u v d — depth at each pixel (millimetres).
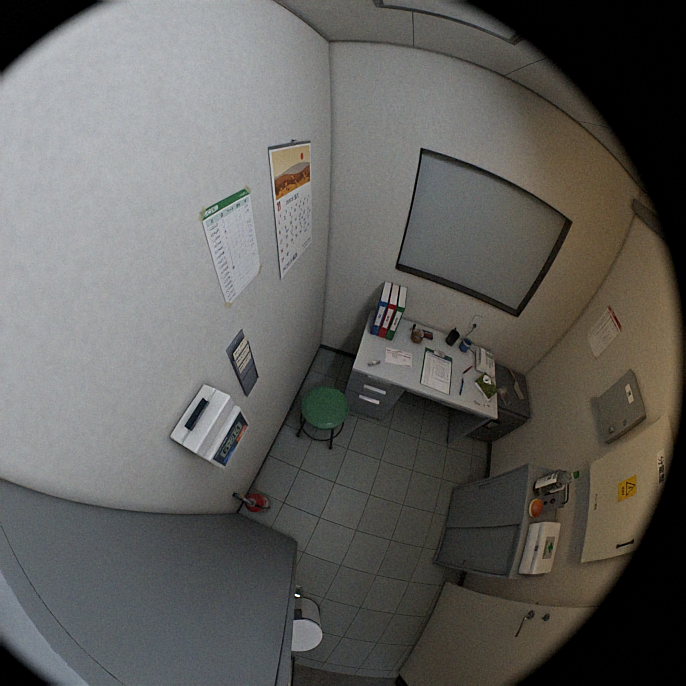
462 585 900
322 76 540
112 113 158
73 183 181
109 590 152
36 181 128
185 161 337
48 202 162
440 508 1395
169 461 622
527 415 1143
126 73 117
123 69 107
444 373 1347
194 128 305
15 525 114
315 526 1460
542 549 381
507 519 711
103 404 370
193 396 659
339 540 1378
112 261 306
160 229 370
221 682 76
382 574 1166
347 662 692
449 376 1330
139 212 311
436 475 1564
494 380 1273
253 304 826
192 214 424
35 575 77
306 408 1564
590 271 508
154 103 202
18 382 198
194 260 489
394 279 1457
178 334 526
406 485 1561
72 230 218
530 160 419
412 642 705
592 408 520
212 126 336
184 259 460
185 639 136
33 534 132
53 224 185
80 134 141
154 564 297
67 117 104
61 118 98
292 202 802
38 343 223
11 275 154
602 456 312
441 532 1274
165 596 216
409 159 821
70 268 240
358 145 880
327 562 1284
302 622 767
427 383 1318
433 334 1549
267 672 113
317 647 827
